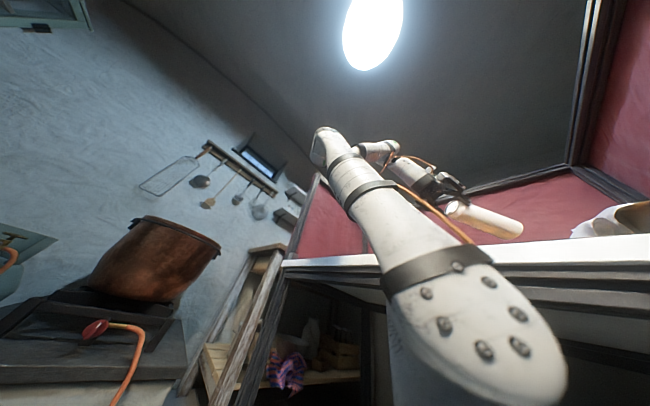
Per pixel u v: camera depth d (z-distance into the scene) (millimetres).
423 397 112
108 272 509
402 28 1225
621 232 184
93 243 766
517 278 204
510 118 1336
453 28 1155
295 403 983
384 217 158
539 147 1291
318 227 980
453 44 1208
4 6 721
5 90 726
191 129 1295
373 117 1762
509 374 73
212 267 1089
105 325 407
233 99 1742
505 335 80
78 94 892
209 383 645
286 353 926
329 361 1069
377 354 1288
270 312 559
